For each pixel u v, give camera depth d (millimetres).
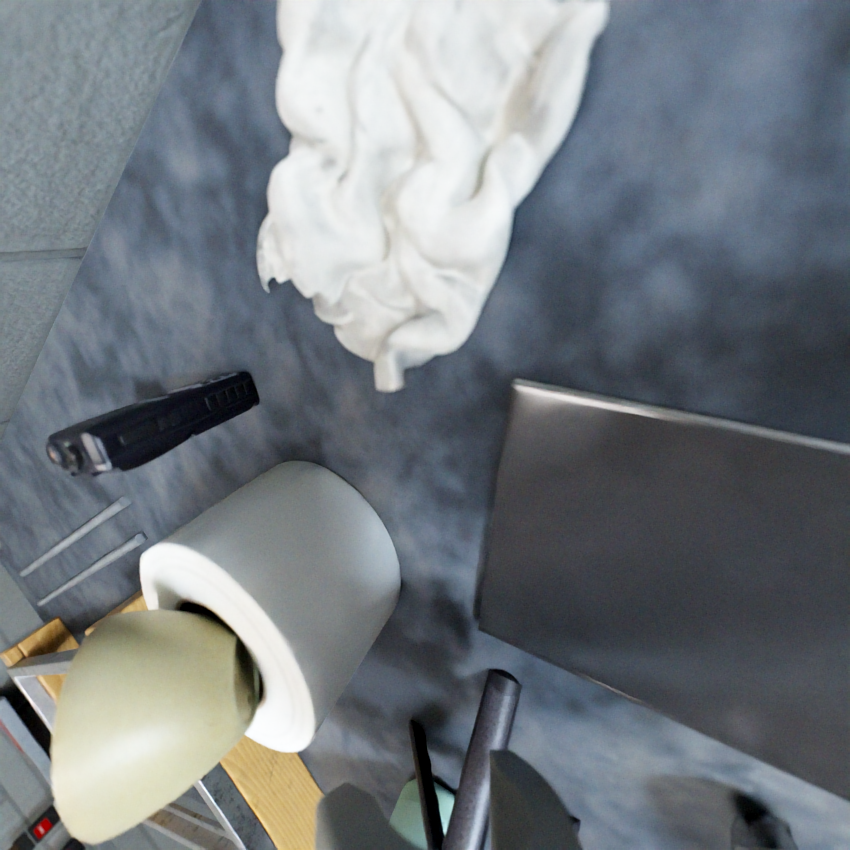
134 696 195
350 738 444
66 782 178
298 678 219
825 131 135
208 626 232
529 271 193
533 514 227
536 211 182
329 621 239
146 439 240
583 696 271
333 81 172
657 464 188
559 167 173
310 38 160
